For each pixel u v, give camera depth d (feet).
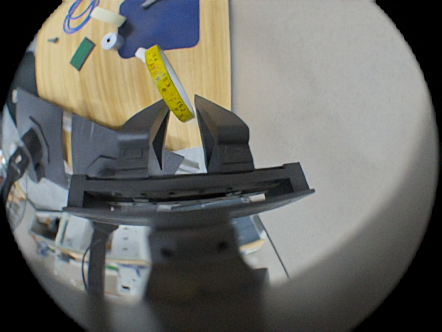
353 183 0.321
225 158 0.245
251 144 1.160
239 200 6.518
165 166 1.326
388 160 0.176
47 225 3.357
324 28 0.234
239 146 0.264
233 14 0.759
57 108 0.588
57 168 0.866
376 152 0.221
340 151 0.373
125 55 0.744
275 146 0.817
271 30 0.499
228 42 0.926
